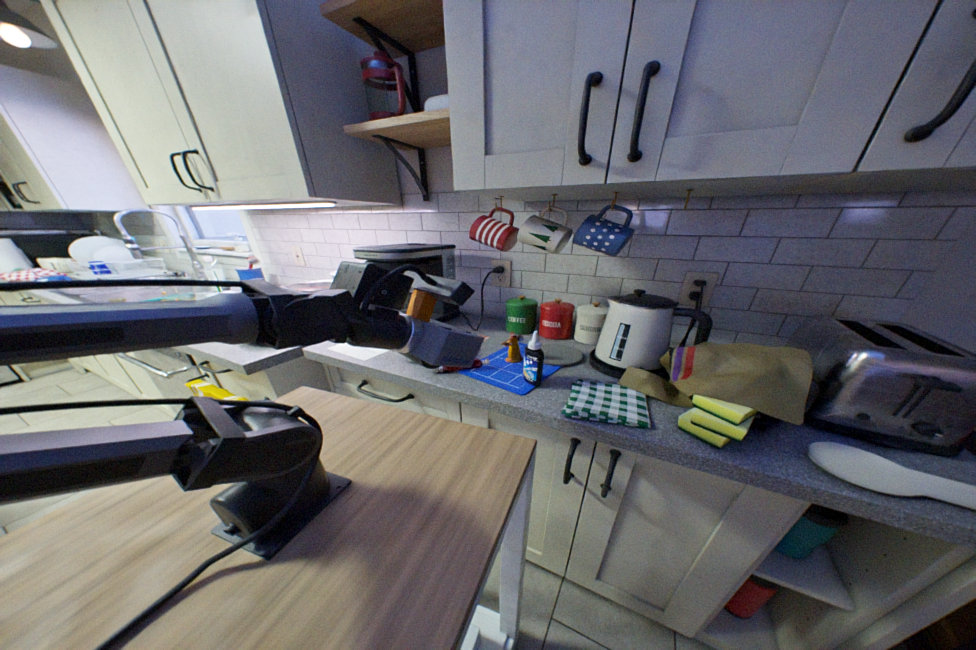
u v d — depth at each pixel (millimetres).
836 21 337
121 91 951
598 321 827
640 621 842
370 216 1159
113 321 182
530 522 804
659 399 595
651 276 830
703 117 416
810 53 354
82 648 221
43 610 242
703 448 465
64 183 1586
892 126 347
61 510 326
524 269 982
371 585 260
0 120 1461
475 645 655
